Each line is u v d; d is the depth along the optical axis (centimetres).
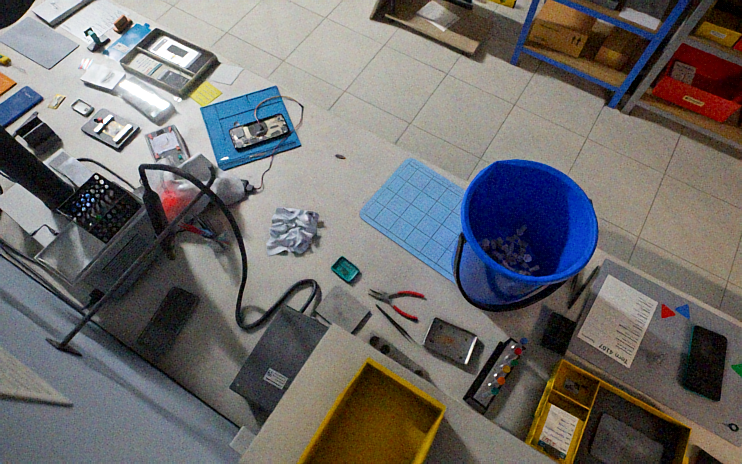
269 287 109.2
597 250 114.9
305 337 93.8
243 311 106.6
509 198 104.1
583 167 219.4
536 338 105.1
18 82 134.9
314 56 247.3
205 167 120.5
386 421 52.9
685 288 193.9
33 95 131.8
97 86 134.5
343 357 56.3
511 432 96.4
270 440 52.2
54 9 145.8
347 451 51.5
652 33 195.5
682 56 228.2
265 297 108.1
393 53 249.2
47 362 51.7
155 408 64.6
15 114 128.8
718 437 96.7
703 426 97.3
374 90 237.7
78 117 129.8
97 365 66.7
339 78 240.9
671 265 198.3
